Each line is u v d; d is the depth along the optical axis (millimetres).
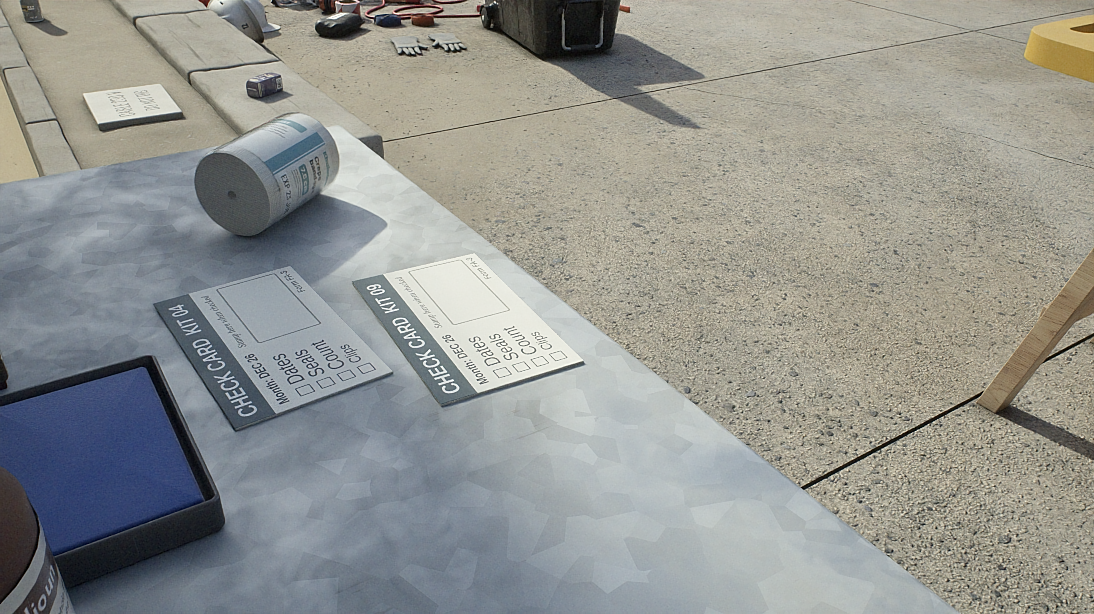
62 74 2766
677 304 1917
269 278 480
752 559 316
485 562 312
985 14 4536
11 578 175
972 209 2398
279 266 495
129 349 420
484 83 3276
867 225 2292
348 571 307
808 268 2077
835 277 2042
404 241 526
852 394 1648
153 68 2853
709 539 324
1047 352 1515
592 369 416
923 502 1402
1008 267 2108
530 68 3463
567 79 3348
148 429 348
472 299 466
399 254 511
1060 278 2067
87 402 362
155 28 3148
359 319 449
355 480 346
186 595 296
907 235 2246
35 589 183
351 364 412
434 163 2582
